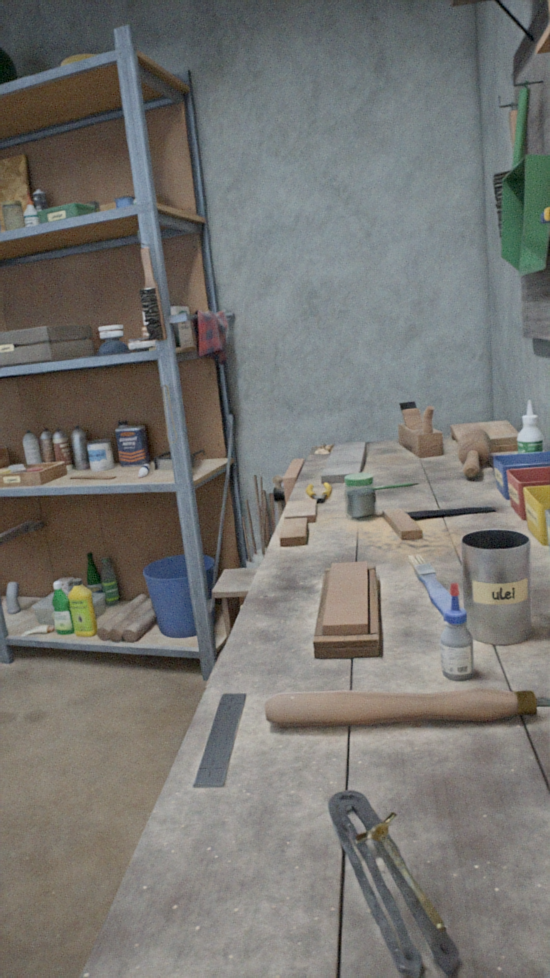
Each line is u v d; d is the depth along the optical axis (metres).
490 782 0.508
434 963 0.367
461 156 2.173
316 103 2.277
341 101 2.250
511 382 1.990
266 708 0.605
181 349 2.260
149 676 2.559
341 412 2.520
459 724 0.586
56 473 2.652
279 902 0.421
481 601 0.713
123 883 0.450
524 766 0.522
